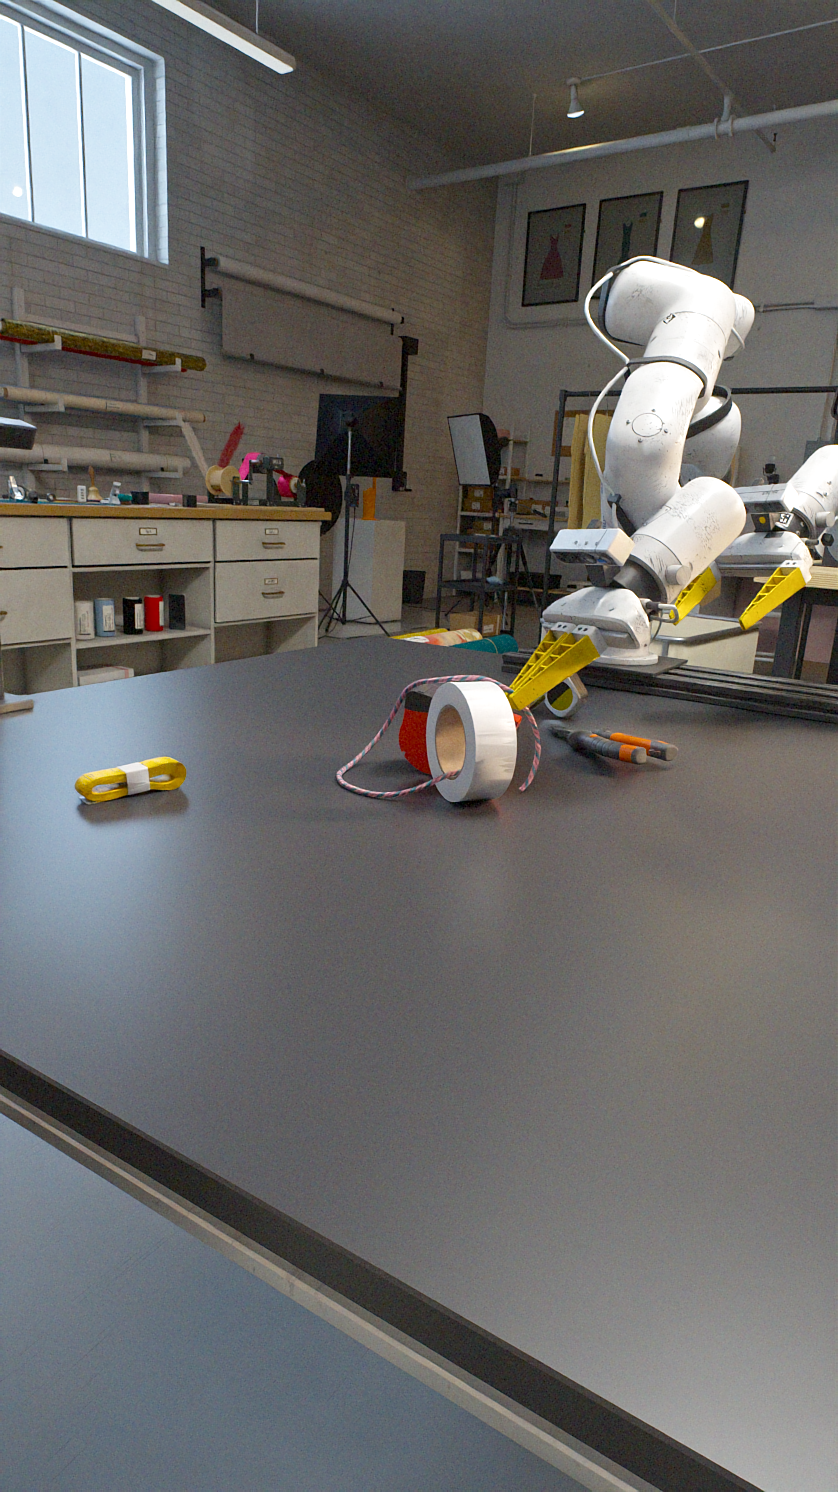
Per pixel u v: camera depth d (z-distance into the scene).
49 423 5.830
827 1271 0.344
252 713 1.156
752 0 5.832
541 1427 0.322
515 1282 0.332
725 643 2.525
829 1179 0.392
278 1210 0.360
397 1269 0.335
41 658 3.782
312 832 0.761
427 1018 0.497
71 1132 0.456
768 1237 0.359
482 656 1.671
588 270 8.831
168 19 5.937
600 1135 0.412
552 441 9.366
